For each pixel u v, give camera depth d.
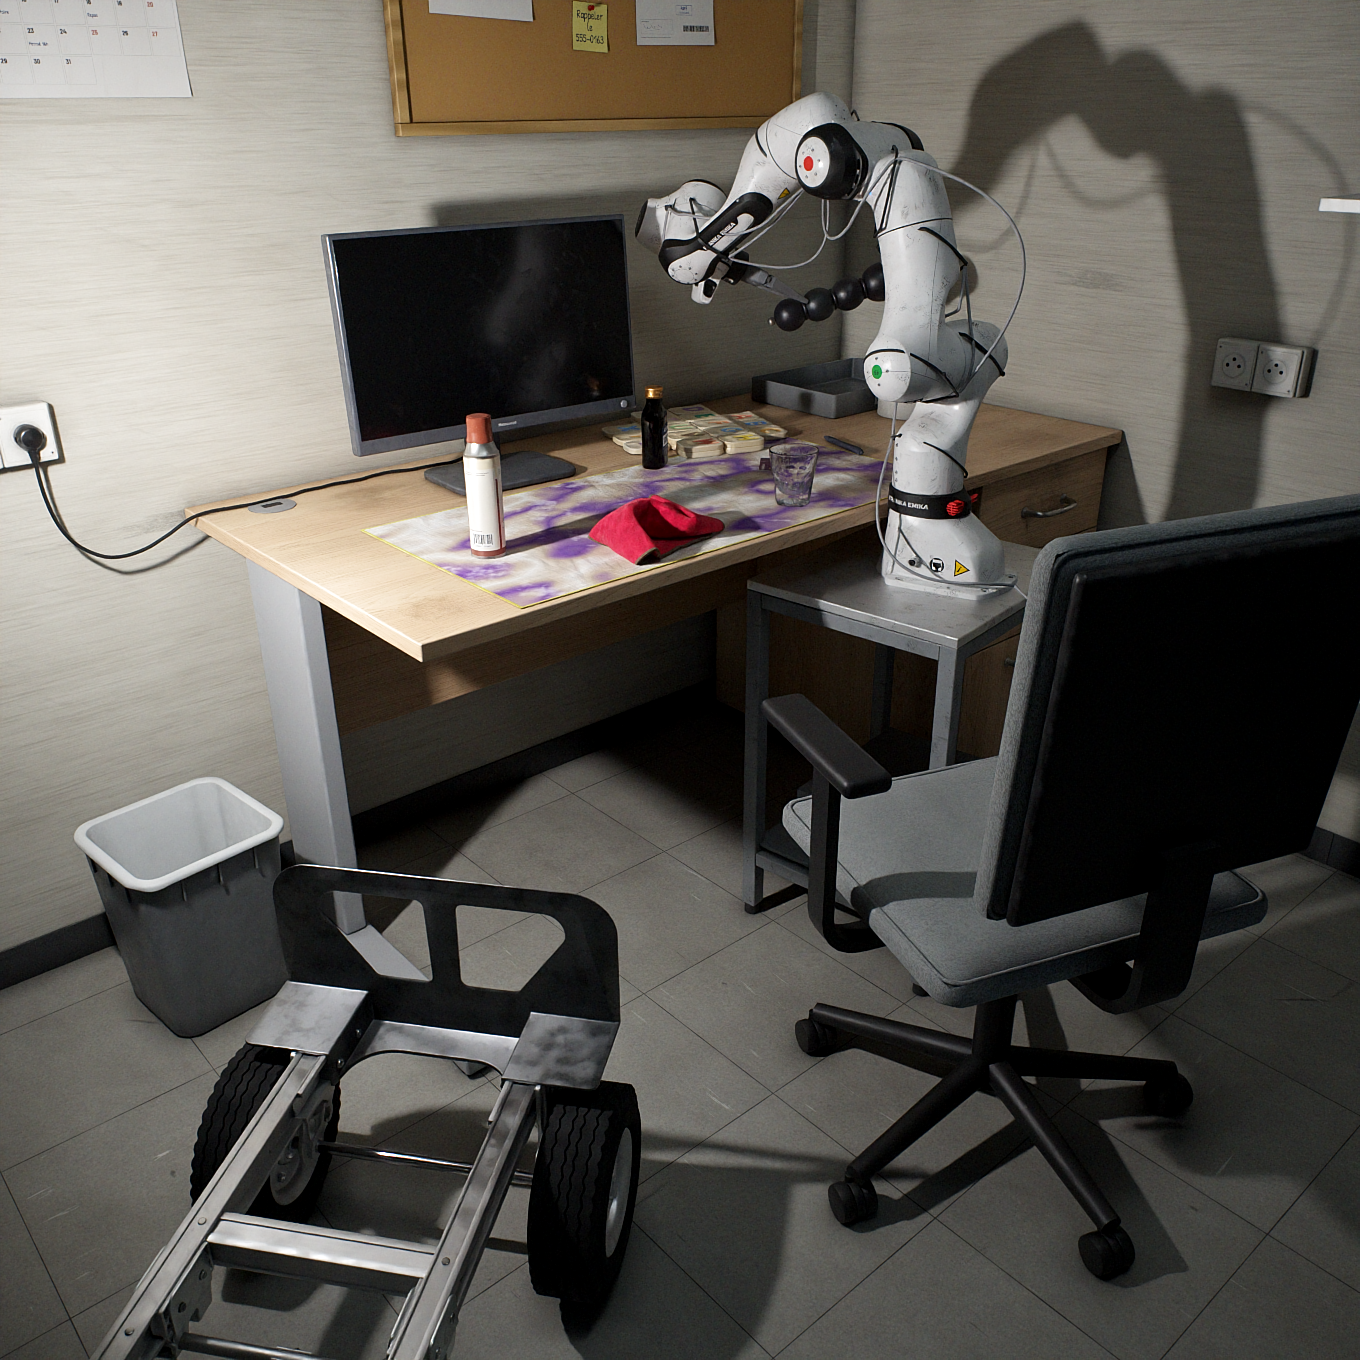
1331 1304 1.499
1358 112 1.958
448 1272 1.228
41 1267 1.558
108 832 1.947
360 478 2.121
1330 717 1.286
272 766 2.254
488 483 1.706
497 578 1.682
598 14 2.194
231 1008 1.967
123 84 1.749
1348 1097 1.808
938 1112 1.657
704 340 2.618
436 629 1.525
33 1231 1.608
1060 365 2.482
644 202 2.405
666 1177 1.682
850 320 2.857
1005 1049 1.702
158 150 1.807
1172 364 2.306
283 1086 1.461
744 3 2.396
